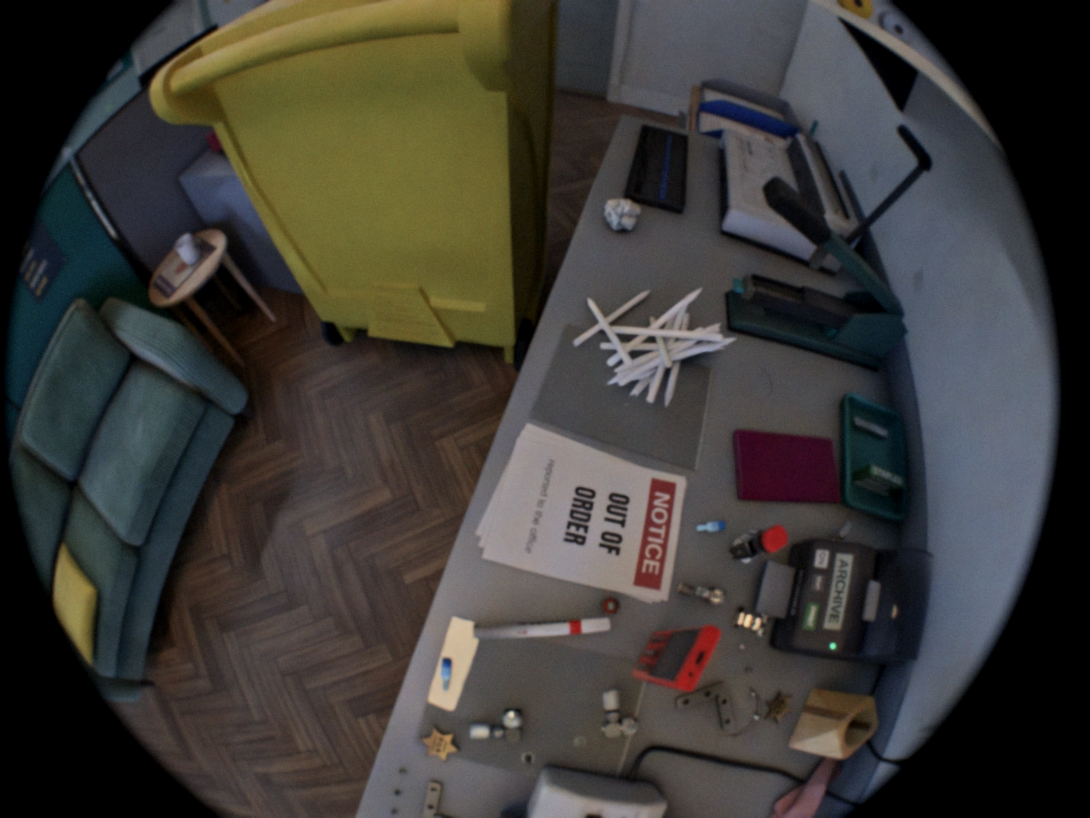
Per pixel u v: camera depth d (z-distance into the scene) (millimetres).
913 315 517
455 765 318
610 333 525
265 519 1284
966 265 373
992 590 211
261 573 1190
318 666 1057
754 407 523
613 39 2425
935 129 399
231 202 1303
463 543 438
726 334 581
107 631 660
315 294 1299
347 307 1345
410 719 342
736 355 563
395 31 465
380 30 460
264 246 1515
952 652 232
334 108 702
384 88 662
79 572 662
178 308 1343
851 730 269
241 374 1572
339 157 821
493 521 448
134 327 966
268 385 1548
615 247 662
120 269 1102
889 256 604
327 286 1284
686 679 253
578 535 442
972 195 334
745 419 514
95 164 762
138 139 926
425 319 1313
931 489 400
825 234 408
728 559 428
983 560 250
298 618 1129
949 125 349
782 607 373
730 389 536
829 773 255
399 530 1295
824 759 281
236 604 1124
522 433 501
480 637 376
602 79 2758
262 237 1461
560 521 449
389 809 280
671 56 2338
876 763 227
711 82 1137
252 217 1359
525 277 1392
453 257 1092
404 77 639
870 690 324
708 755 316
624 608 405
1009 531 218
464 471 1399
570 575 421
